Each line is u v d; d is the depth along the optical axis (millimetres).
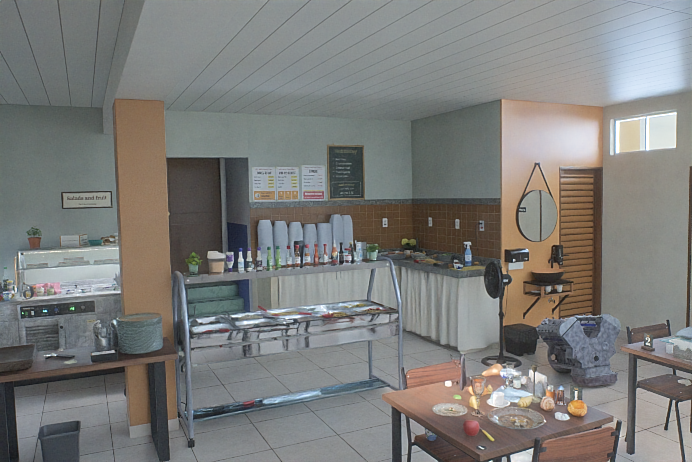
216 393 5161
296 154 7242
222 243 8108
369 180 7717
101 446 4075
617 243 6807
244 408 4505
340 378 5524
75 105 6030
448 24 3418
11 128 5851
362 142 7641
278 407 4792
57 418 4611
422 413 2694
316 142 7353
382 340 6931
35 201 5985
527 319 6541
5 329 5287
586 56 4289
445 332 6456
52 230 6070
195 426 4418
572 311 6977
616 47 4025
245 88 5325
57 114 6032
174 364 4333
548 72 4855
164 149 4219
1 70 4322
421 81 5163
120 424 4475
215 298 7542
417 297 6953
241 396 5073
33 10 2981
